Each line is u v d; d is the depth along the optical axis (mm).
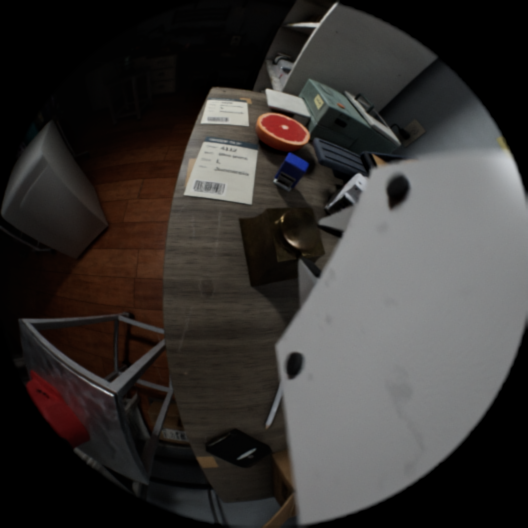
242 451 151
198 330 205
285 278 248
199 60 1100
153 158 1112
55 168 254
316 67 263
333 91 290
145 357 353
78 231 631
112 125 1024
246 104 329
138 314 880
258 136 280
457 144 163
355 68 227
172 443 624
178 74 1058
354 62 203
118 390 162
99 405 118
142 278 937
